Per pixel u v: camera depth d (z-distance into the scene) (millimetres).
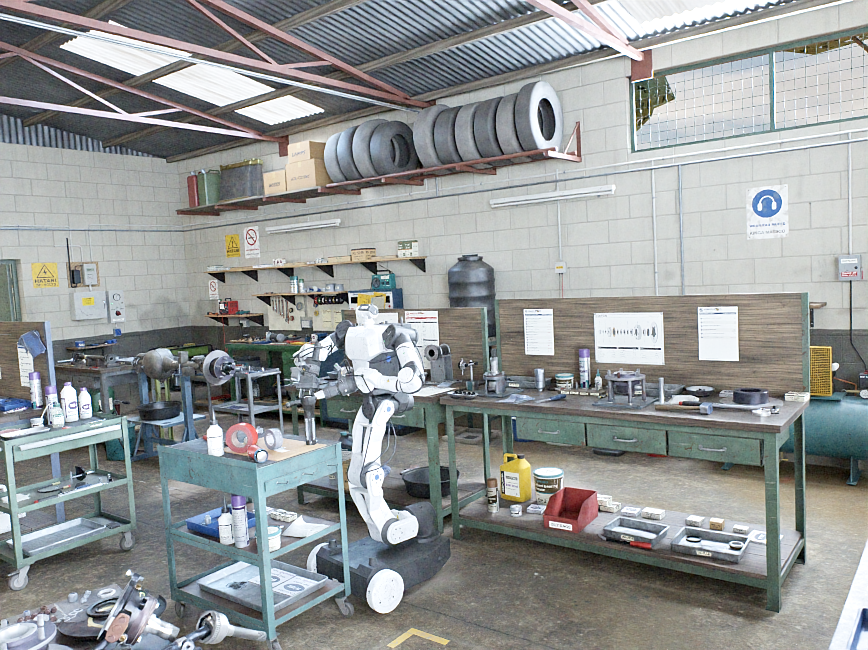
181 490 5694
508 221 6867
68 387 4485
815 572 3629
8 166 8263
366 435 3634
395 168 7061
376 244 7915
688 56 5714
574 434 3783
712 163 5683
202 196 8923
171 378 9302
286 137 8606
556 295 6632
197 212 9277
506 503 4468
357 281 8145
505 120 6041
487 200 6988
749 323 3816
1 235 8205
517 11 5427
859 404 4901
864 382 4928
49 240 8631
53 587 3965
